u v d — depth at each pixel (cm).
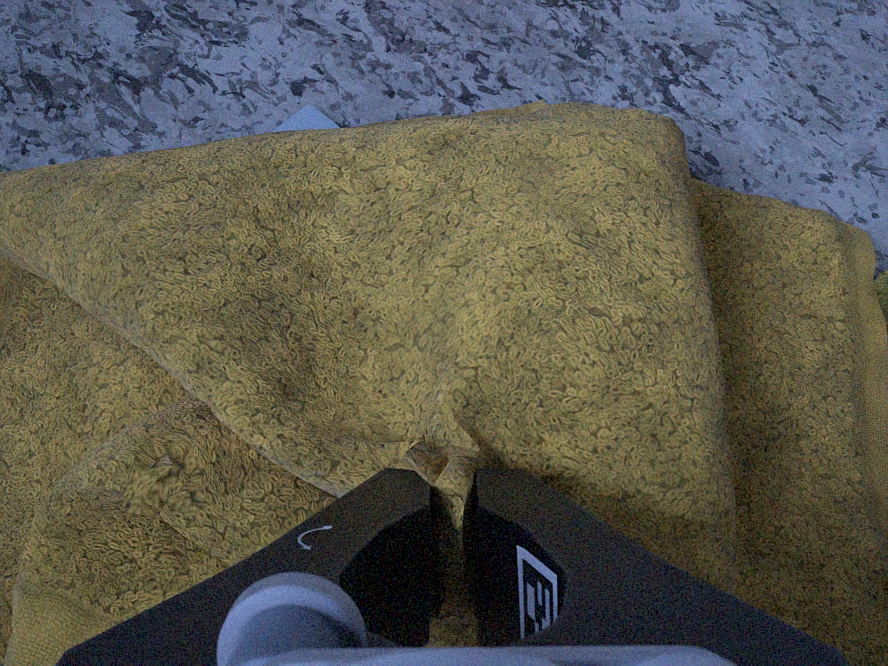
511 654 9.5
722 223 28.2
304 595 11.5
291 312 21.3
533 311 20.7
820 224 28.4
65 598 20.1
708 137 31.2
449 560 18.6
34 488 23.0
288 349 20.9
